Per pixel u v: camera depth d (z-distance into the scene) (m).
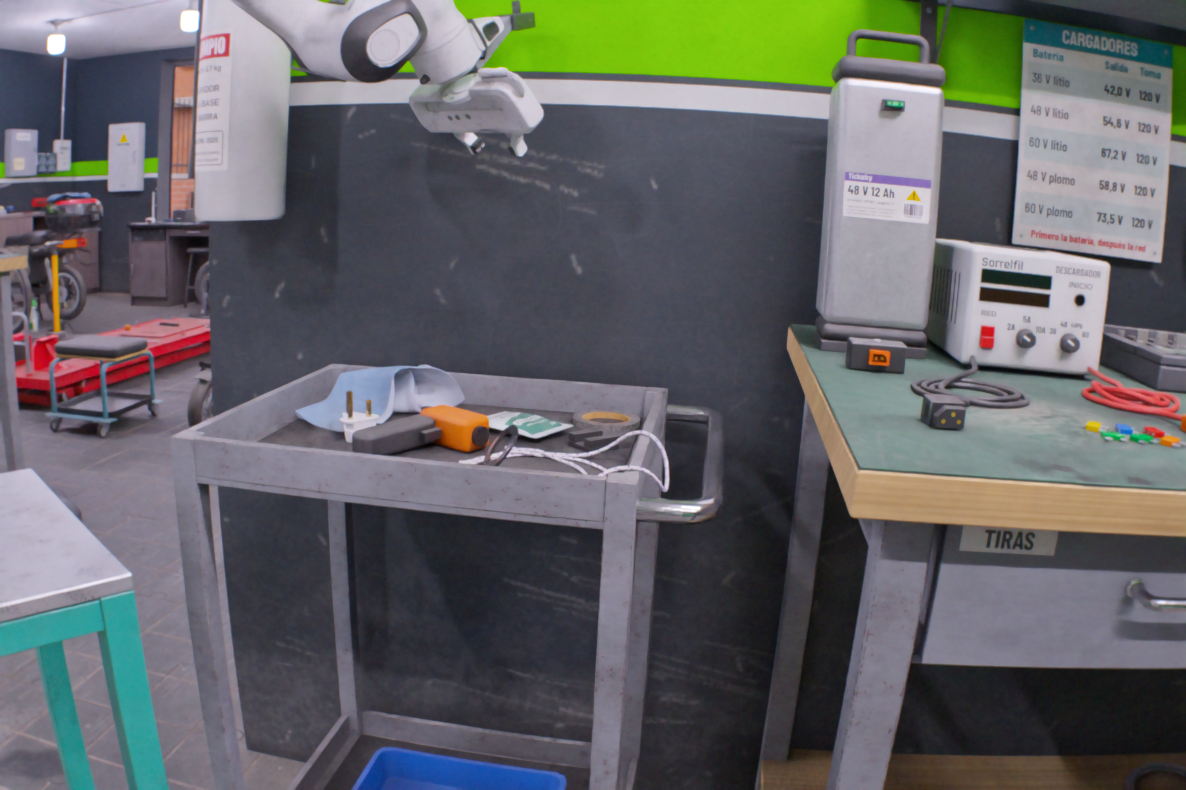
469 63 1.082
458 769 1.323
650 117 1.237
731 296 1.276
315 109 1.295
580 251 1.291
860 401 0.773
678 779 1.456
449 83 1.159
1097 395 0.866
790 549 1.272
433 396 1.253
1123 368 1.011
